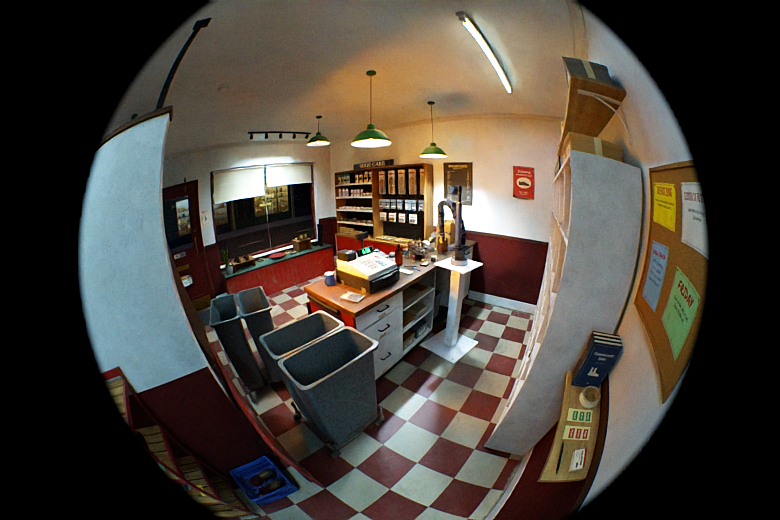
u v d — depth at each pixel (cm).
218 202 290.4
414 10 59.3
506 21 51.3
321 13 54.4
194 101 92.9
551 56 68.7
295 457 97.5
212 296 297.1
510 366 189.3
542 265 255.6
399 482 86.2
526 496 33.3
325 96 190.4
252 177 334.8
